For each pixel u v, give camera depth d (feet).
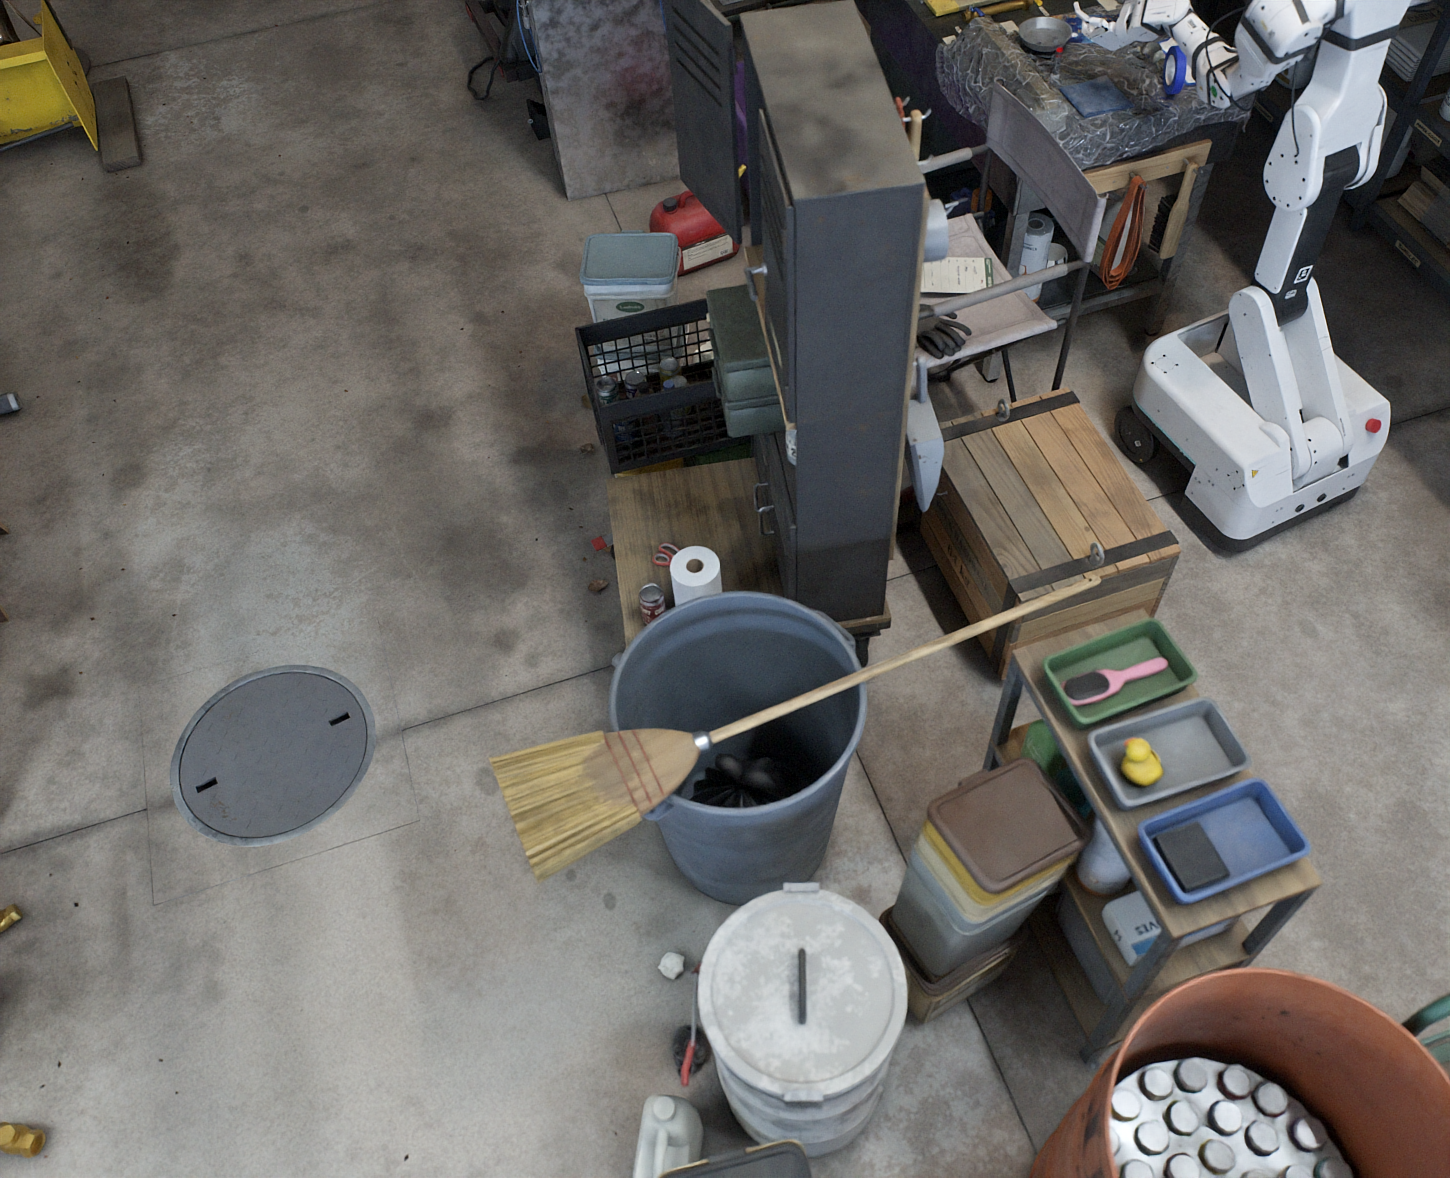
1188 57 10.084
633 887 10.377
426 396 13.783
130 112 16.964
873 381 8.333
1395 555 11.951
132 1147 9.374
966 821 7.893
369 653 11.851
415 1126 9.367
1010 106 10.667
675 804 8.361
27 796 11.135
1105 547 10.377
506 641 11.855
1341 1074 7.326
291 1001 9.958
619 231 15.257
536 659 11.722
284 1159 9.275
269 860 10.671
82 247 15.561
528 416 13.536
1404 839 10.305
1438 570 11.828
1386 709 11.005
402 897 10.420
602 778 8.251
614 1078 9.500
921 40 12.332
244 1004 9.961
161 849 10.777
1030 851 7.808
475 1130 9.331
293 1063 9.677
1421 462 12.592
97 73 17.808
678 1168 7.493
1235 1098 7.771
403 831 10.767
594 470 13.045
